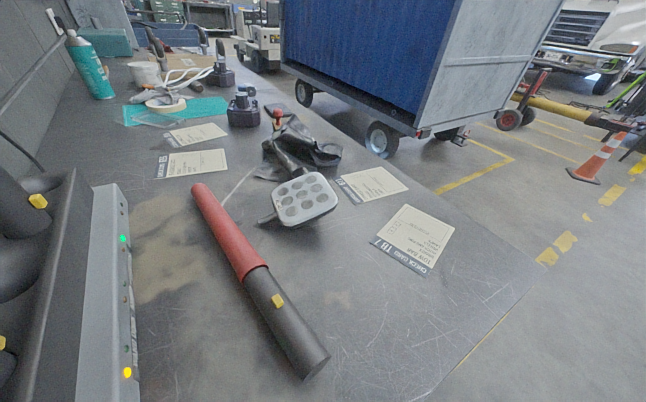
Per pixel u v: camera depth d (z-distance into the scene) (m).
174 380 0.250
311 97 3.296
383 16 1.848
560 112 3.009
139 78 0.917
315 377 0.261
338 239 0.416
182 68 1.117
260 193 0.496
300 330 0.258
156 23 2.512
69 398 0.190
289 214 0.390
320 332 0.297
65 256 0.250
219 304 0.314
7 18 0.645
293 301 0.325
